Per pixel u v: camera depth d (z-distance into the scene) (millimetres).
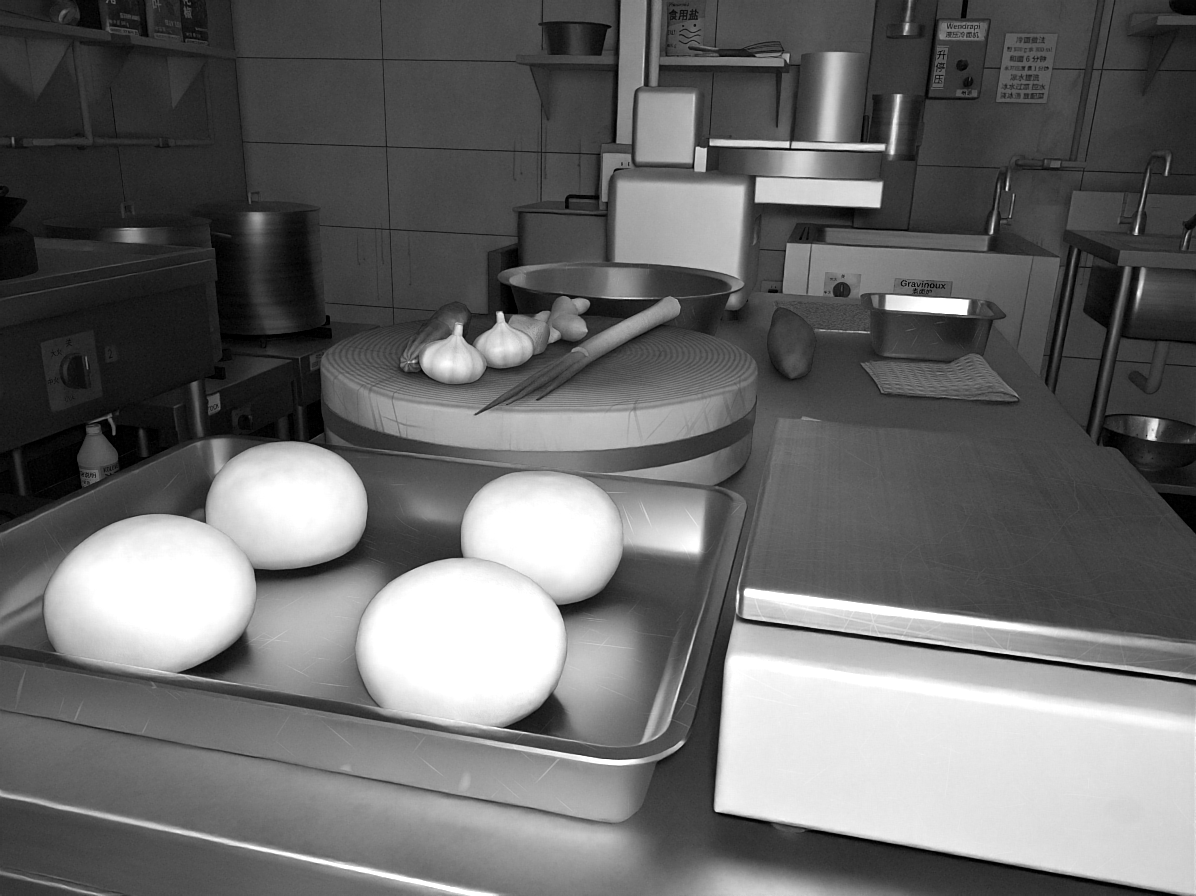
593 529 540
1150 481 2661
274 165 3638
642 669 490
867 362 1174
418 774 386
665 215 1406
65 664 393
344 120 3519
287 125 3576
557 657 440
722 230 1393
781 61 2849
